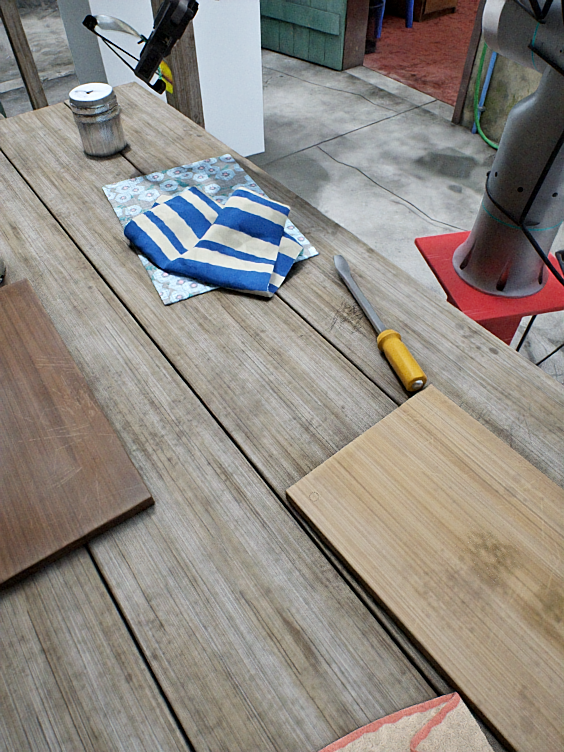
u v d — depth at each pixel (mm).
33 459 450
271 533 420
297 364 535
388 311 584
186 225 655
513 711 327
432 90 2919
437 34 3521
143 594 390
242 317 580
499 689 335
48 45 3468
